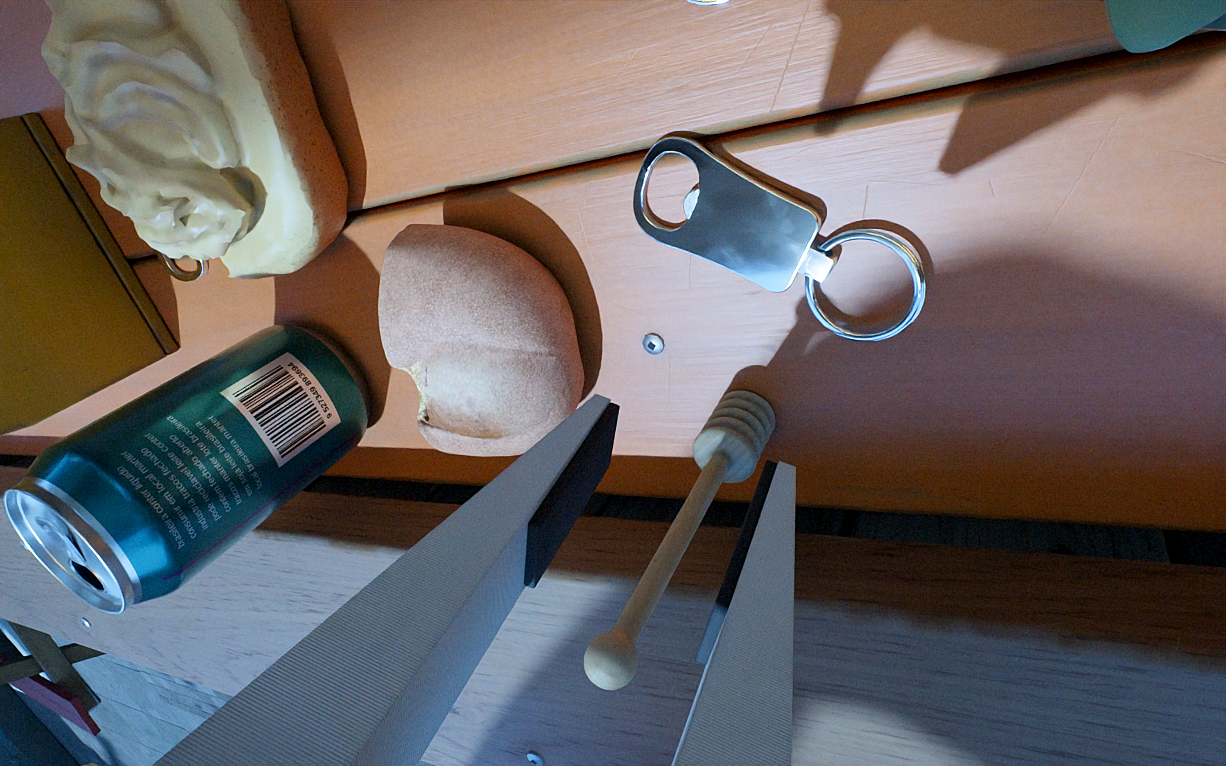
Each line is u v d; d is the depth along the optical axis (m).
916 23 0.165
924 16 0.164
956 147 0.174
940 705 0.200
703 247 0.212
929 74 0.169
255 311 0.332
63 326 0.331
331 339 0.313
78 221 0.338
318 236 0.255
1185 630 0.167
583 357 0.259
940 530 0.243
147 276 0.357
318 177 0.245
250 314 0.335
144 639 0.494
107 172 0.235
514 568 0.108
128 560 0.232
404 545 0.290
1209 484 0.188
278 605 0.364
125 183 0.235
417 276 0.225
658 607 0.232
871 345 0.209
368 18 0.227
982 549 0.206
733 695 0.087
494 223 0.246
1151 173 0.160
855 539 0.224
